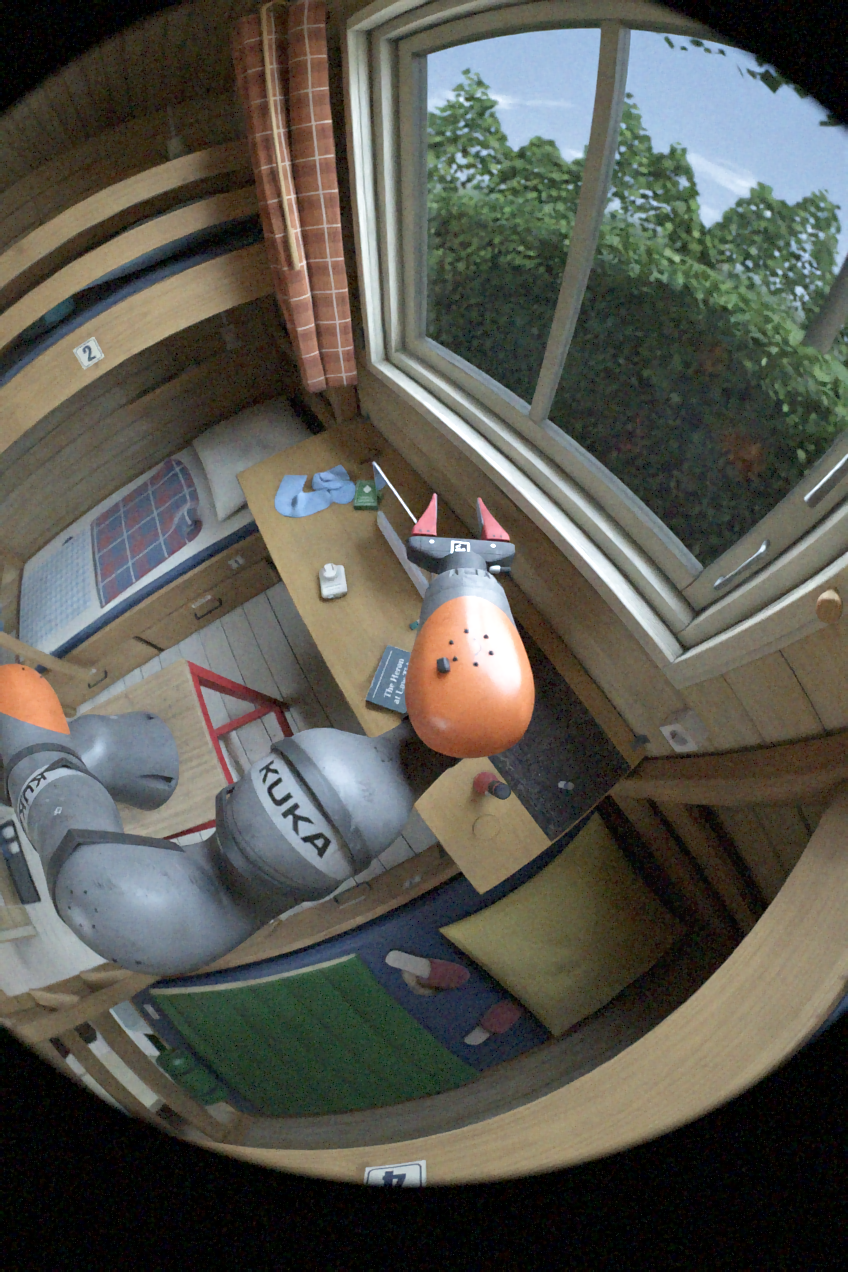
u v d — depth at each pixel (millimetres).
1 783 203
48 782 205
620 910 555
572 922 560
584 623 649
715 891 492
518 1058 357
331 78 221
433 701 274
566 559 613
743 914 321
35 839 146
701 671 369
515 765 621
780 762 259
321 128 273
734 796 320
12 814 869
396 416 918
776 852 299
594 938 523
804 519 227
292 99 208
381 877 991
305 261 528
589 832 741
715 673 365
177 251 553
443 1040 430
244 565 1391
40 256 238
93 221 268
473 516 843
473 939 590
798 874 114
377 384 909
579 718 660
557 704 677
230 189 772
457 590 362
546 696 687
